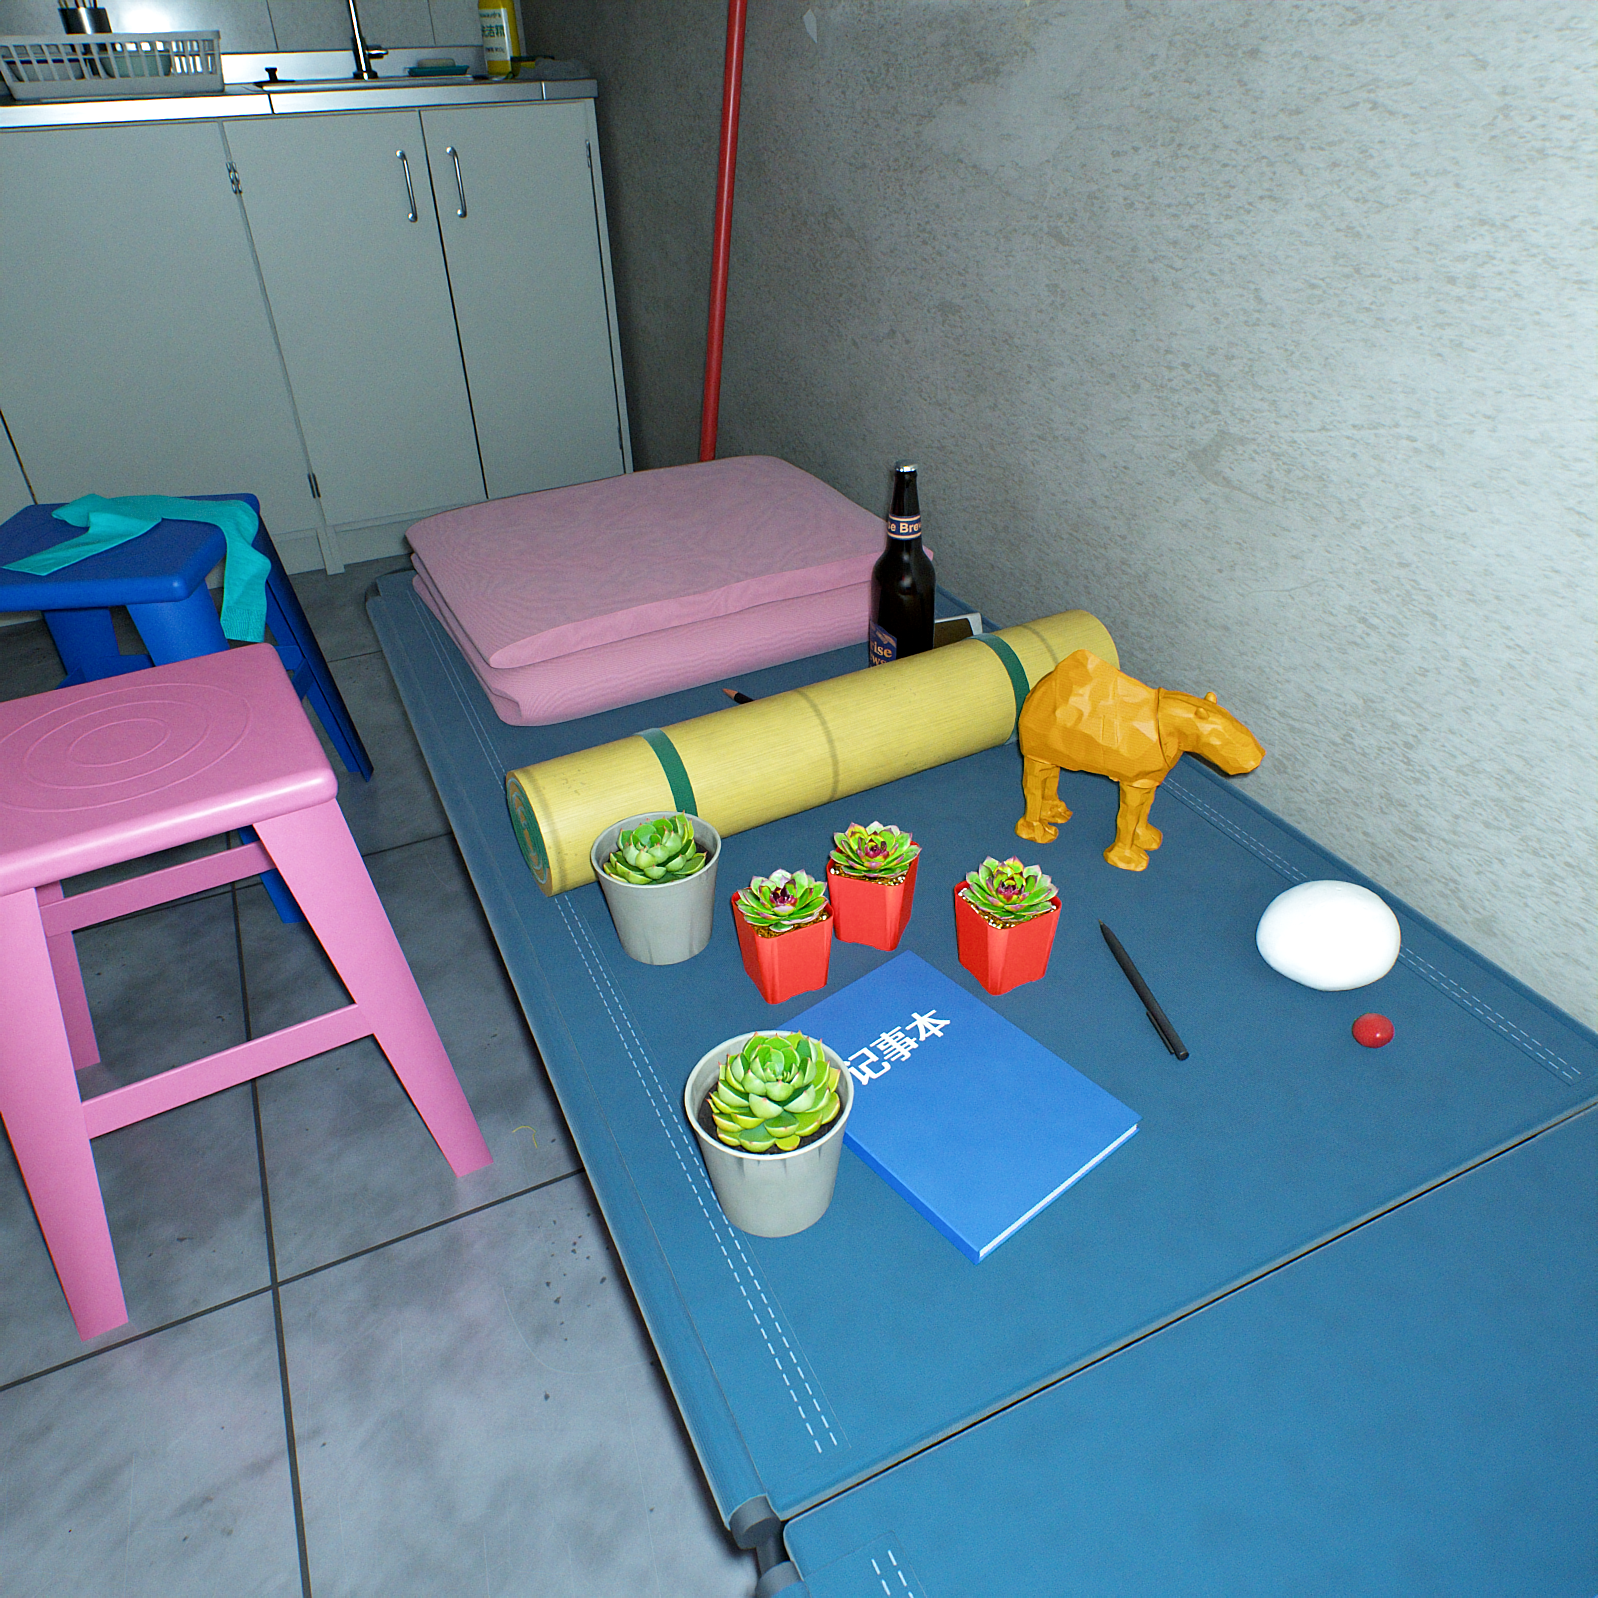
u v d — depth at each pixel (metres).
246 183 1.903
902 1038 0.754
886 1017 0.771
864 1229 0.650
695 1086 0.643
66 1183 0.887
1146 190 0.969
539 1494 0.835
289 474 2.141
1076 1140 0.682
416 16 2.337
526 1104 1.139
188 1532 0.820
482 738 1.112
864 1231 0.649
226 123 1.854
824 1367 0.584
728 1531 0.811
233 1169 1.083
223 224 1.916
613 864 0.808
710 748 0.906
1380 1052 0.750
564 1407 0.887
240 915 1.397
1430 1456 0.540
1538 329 0.709
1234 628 1.005
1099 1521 0.521
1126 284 1.018
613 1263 0.990
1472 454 0.768
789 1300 0.615
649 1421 0.877
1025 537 1.254
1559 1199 0.654
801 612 1.202
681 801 0.888
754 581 1.180
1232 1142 0.693
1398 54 0.744
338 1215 1.037
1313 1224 0.645
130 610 1.200
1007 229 1.148
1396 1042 0.757
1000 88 1.104
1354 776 0.927
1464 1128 0.697
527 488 2.341
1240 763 0.840
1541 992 0.823
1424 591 0.827
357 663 1.951
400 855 1.491
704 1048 0.768
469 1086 1.161
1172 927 0.857
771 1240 0.645
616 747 0.898
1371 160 0.780
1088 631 1.057
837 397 1.568
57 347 1.901
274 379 2.056
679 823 0.811
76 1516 0.831
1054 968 0.824
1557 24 0.656
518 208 2.090
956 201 1.213
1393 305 0.792
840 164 1.406
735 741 0.914
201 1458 0.863
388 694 1.856
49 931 1.089
